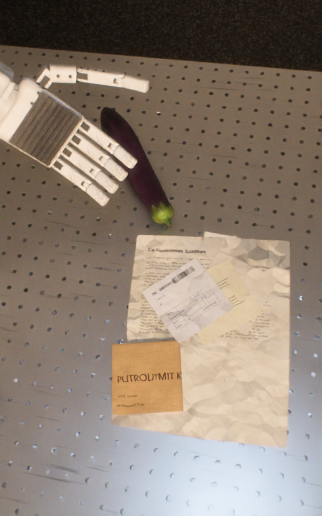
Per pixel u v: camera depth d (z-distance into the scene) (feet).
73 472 2.229
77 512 2.167
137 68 3.056
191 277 2.516
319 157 2.714
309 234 2.552
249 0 6.322
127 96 2.983
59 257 2.628
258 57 5.972
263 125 2.822
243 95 2.913
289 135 2.782
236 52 6.029
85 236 2.661
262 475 2.157
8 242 2.688
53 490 2.208
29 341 2.472
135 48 6.193
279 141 2.774
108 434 2.276
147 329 2.440
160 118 2.902
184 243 2.593
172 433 2.251
